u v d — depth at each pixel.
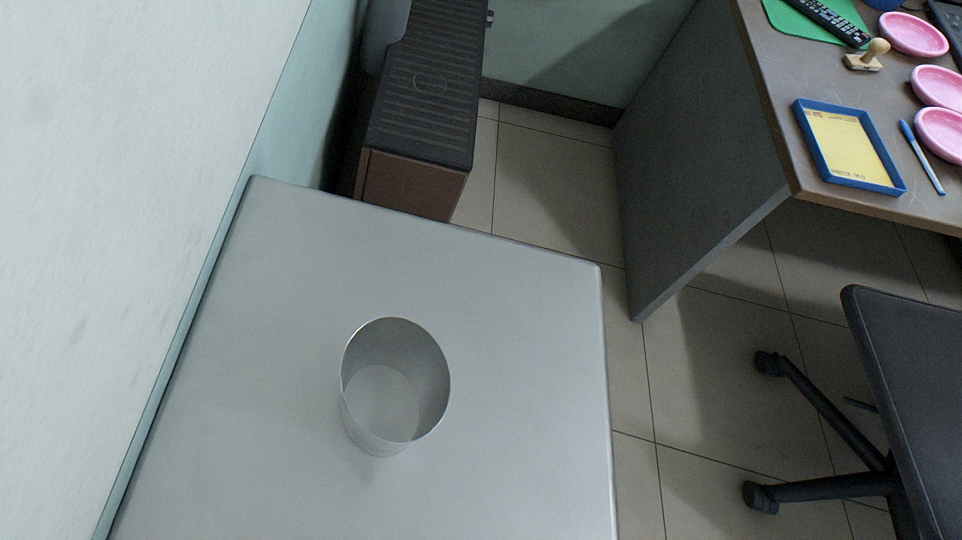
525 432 0.445
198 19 0.351
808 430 1.441
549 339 0.492
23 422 0.251
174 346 0.451
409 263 0.528
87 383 0.308
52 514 0.300
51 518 0.300
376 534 0.398
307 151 0.985
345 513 0.405
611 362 1.515
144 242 0.344
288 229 0.542
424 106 1.172
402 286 0.514
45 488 0.286
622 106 1.960
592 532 0.407
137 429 0.405
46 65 0.211
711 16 1.517
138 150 0.307
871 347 1.151
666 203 1.535
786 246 1.773
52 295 0.252
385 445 0.378
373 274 0.519
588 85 1.933
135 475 0.412
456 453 0.433
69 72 0.227
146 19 0.282
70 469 0.310
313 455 0.426
